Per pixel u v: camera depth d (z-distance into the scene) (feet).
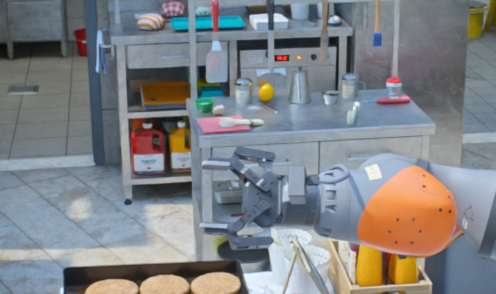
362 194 4.864
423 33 17.862
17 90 24.559
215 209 13.579
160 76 19.453
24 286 14.938
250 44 17.821
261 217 4.874
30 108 23.239
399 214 4.850
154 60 17.124
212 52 13.610
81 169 19.532
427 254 4.985
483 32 30.698
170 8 18.286
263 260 13.415
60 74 26.007
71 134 21.503
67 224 17.070
